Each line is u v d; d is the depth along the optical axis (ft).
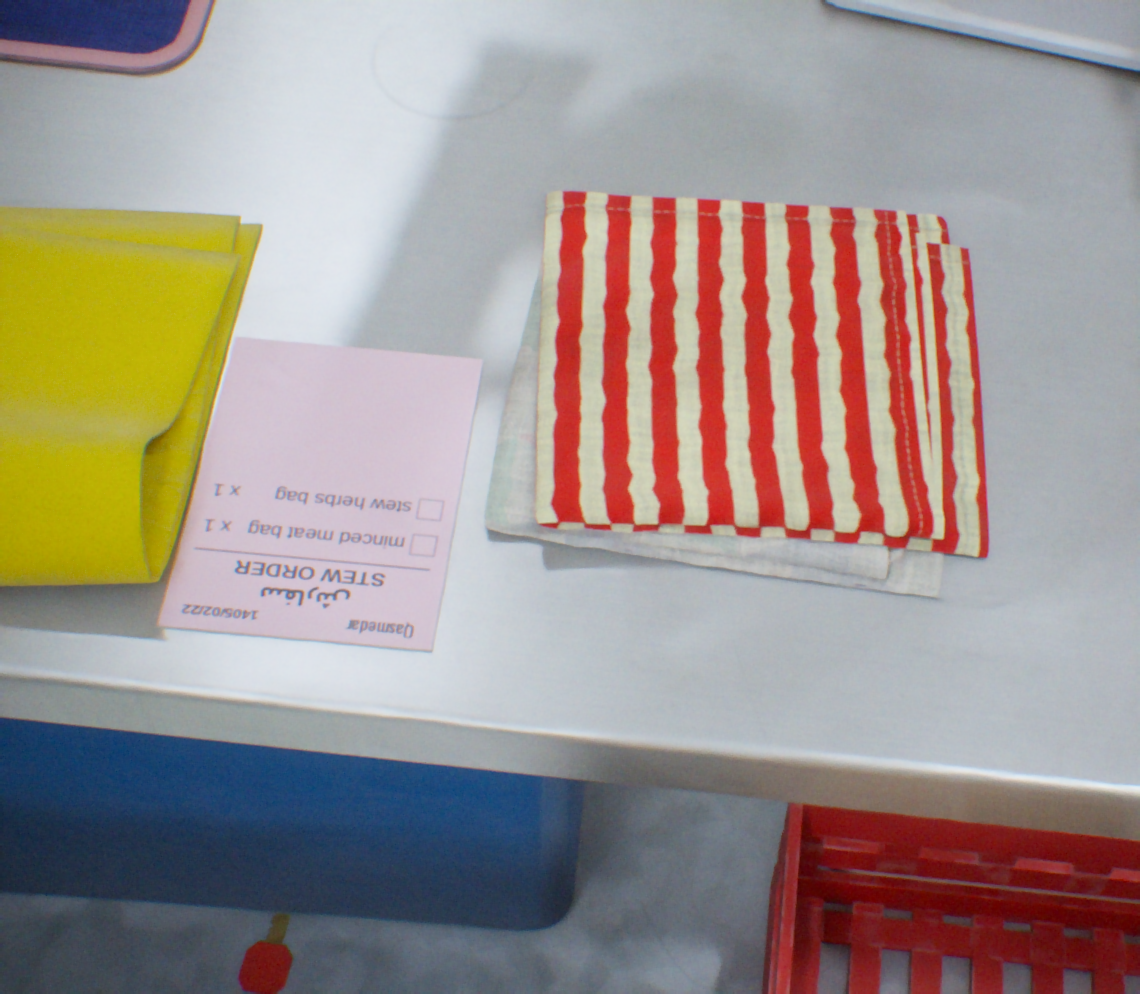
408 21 2.207
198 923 3.271
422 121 2.122
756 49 2.218
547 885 3.135
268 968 3.224
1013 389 1.967
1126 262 2.073
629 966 3.277
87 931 3.251
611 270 1.980
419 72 2.163
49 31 2.148
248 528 1.814
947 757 1.730
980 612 1.817
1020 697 1.769
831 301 1.979
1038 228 2.092
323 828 2.973
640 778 1.777
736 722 1.736
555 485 1.813
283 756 2.767
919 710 1.755
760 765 1.733
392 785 2.829
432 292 1.989
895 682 1.769
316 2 2.215
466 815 2.904
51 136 2.075
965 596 1.825
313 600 1.775
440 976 3.247
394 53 2.177
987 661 1.788
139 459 1.719
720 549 1.817
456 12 2.220
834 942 3.313
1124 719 1.763
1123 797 1.726
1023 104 2.196
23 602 1.758
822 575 1.821
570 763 1.764
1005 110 2.189
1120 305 2.038
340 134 2.103
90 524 1.708
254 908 3.267
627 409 1.886
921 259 2.027
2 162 2.050
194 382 1.885
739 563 1.822
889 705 1.755
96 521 1.708
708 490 1.822
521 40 2.202
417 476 1.858
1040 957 3.313
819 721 1.742
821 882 3.290
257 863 3.102
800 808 3.036
